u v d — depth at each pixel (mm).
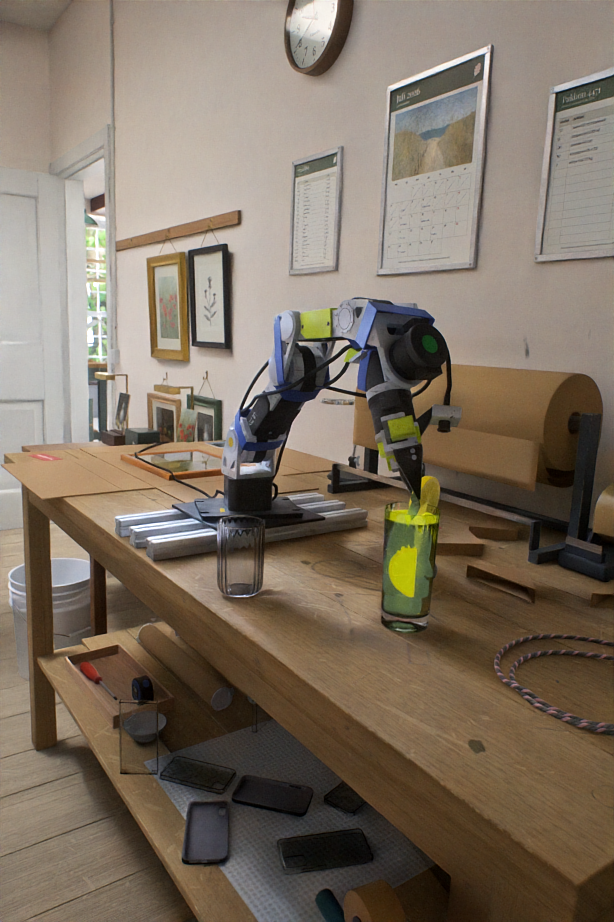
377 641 811
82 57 3486
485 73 1429
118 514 1320
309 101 1951
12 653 2601
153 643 1972
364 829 1319
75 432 4324
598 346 1278
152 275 2884
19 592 2328
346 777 734
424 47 1578
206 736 1602
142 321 3095
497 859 511
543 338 1375
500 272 1449
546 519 1343
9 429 4054
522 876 493
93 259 9235
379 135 1724
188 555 1095
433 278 1609
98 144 3351
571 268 1312
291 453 2060
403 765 592
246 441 1148
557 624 882
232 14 2259
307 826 1321
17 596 2337
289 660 754
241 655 824
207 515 1165
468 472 1278
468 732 629
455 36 1501
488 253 1472
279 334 1024
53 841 1660
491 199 1454
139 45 2893
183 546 1090
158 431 2873
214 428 2553
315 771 1489
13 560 3628
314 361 1038
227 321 2407
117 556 1171
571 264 1311
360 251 1817
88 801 1806
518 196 1398
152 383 3053
